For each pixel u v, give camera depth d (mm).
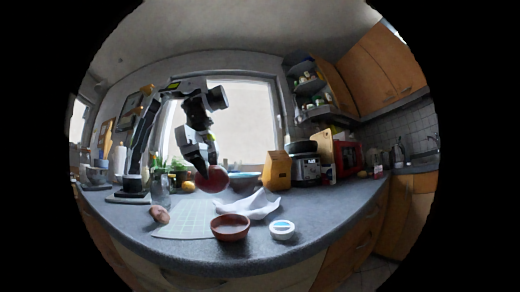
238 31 649
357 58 447
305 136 836
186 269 59
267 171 529
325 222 152
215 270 70
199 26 469
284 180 483
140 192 220
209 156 255
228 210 221
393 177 252
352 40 403
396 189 206
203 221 191
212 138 213
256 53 960
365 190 221
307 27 511
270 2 271
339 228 118
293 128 822
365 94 546
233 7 325
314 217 185
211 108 210
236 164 717
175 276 55
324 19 318
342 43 536
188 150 148
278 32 661
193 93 213
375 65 288
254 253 104
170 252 70
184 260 67
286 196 386
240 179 458
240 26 583
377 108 454
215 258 87
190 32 506
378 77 324
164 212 152
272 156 491
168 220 147
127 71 458
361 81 537
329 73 694
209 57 818
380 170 278
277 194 430
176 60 735
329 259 118
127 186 174
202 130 199
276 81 974
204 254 91
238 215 193
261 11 394
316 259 114
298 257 94
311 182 476
